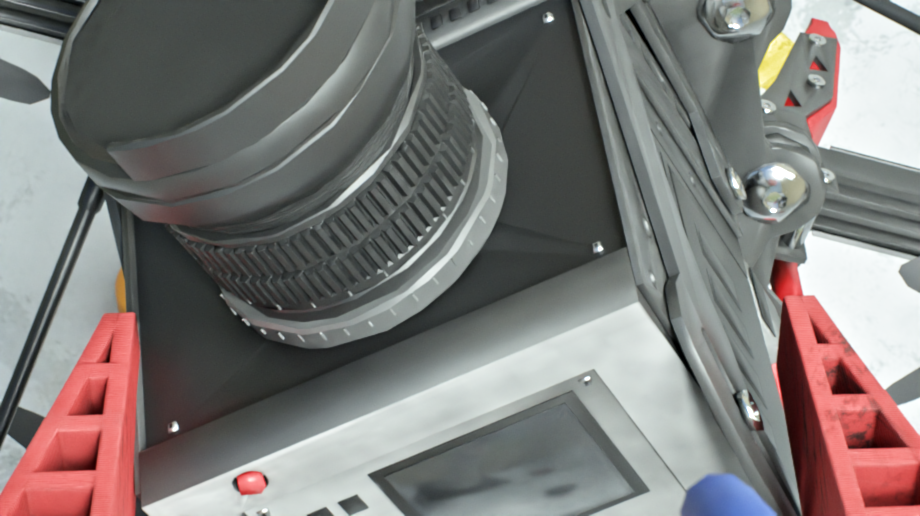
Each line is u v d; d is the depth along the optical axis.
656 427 0.307
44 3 0.387
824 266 0.802
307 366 0.310
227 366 0.316
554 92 0.318
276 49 0.287
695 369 0.296
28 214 0.799
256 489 0.305
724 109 0.375
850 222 0.415
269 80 0.275
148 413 0.318
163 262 0.332
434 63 0.303
